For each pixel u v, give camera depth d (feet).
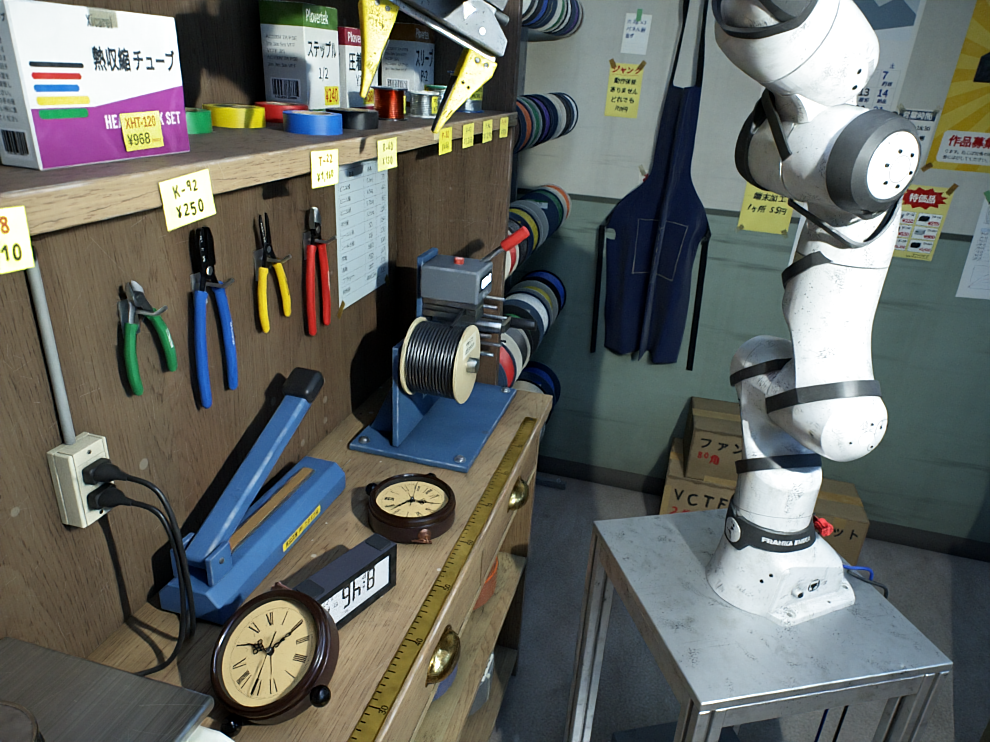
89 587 2.529
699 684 2.995
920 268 6.855
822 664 3.146
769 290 7.309
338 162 2.212
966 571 7.603
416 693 2.929
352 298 4.182
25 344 2.115
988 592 7.307
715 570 3.563
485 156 4.313
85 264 2.277
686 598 3.481
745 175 2.864
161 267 2.609
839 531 7.217
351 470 3.836
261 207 3.153
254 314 3.235
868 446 2.835
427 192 4.500
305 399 3.261
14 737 1.742
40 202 1.227
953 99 6.275
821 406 2.846
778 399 3.032
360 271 4.224
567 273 7.821
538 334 6.308
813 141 2.485
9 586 2.205
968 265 6.732
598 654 4.304
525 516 5.249
